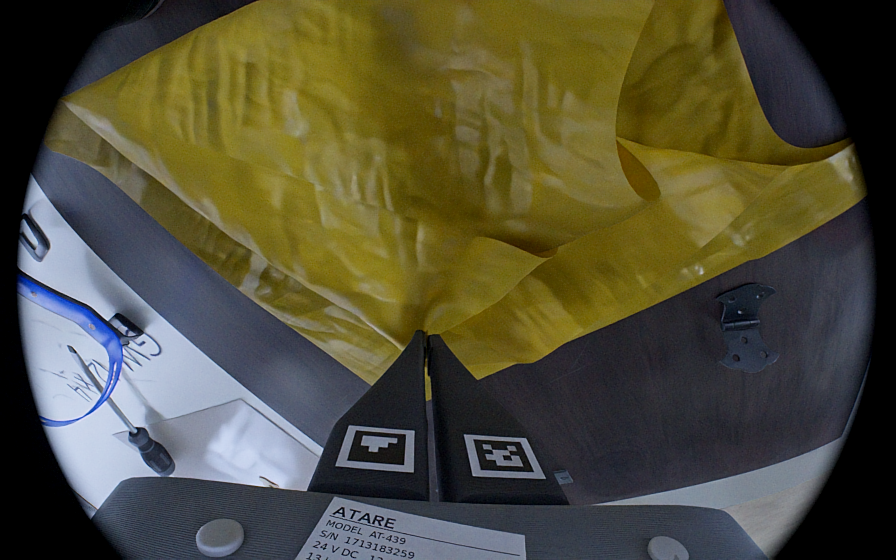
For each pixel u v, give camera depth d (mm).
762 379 303
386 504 51
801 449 377
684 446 377
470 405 96
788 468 409
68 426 545
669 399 328
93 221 260
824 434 358
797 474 421
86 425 518
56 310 295
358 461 66
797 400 320
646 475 421
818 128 175
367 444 72
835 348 274
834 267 228
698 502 470
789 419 339
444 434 86
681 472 413
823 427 348
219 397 397
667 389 319
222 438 458
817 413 332
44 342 384
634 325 276
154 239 265
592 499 470
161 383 395
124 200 246
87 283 306
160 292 300
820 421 341
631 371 308
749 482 431
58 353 393
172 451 512
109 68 188
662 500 468
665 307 263
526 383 329
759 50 158
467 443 76
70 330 357
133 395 423
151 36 177
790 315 257
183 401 413
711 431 357
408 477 64
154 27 174
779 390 311
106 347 329
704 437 364
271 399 383
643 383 317
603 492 455
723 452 382
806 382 303
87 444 578
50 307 290
